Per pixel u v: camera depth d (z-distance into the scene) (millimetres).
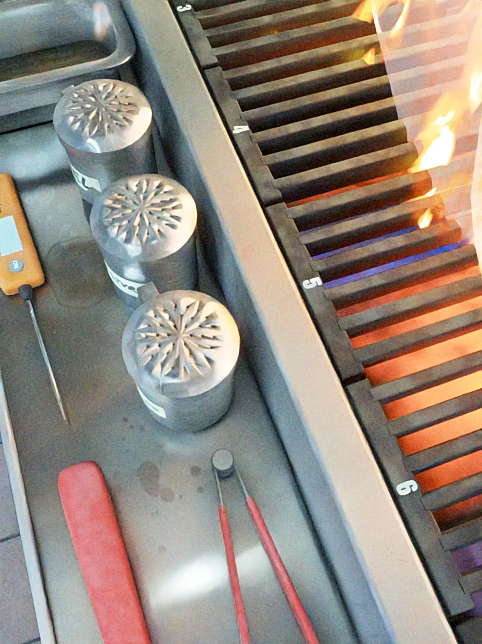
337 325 400
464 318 404
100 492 393
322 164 481
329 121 476
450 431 448
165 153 568
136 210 423
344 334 398
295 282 413
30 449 447
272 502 433
